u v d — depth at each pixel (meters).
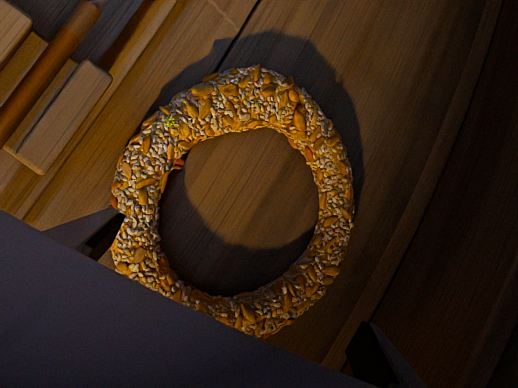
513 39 0.249
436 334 0.177
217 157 0.232
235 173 0.231
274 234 0.226
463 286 0.182
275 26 0.252
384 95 0.251
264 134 0.237
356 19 0.260
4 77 0.184
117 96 0.233
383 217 0.234
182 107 0.222
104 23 0.228
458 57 0.264
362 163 0.240
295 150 0.237
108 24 0.228
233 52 0.246
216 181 0.229
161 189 0.213
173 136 0.217
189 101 0.223
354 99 0.248
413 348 0.183
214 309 0.199
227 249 0.222
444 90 0.257
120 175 0.214
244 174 0.231
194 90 0.222
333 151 0.225
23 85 0.177
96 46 0.225
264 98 0.226
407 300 0.206
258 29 0.250
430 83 0.256
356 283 0.224
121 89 0.234
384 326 0.207
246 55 0.246
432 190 0.241
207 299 0.202
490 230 0.188
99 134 0.227
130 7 0.231
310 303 0.207
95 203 0.219
